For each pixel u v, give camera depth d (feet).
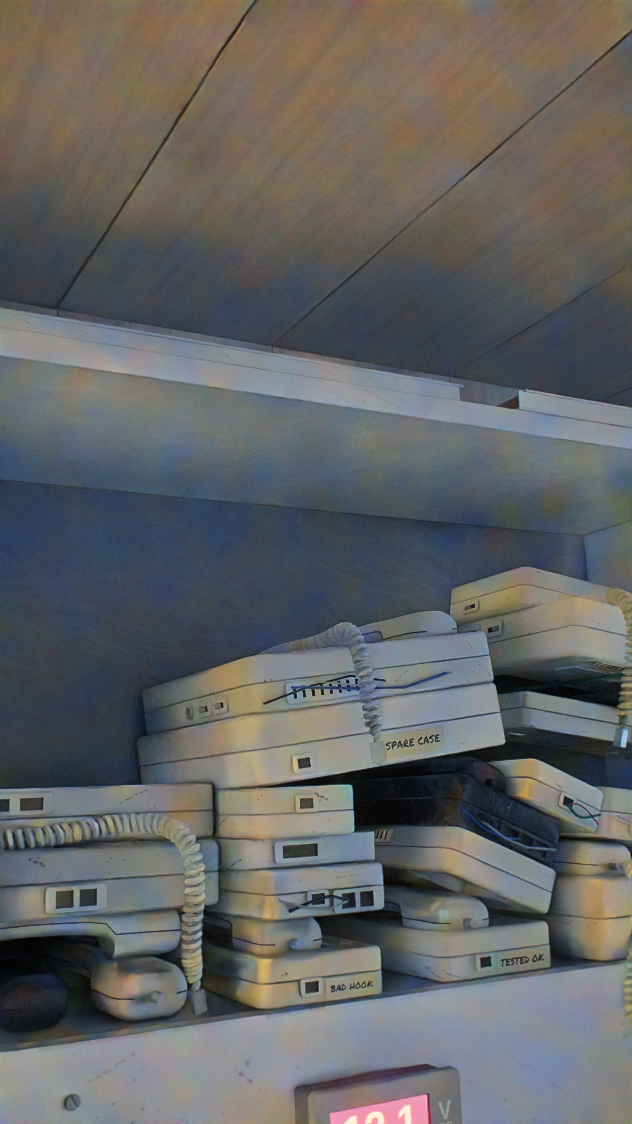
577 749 3.088
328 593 3.145
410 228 2.615
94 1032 1.904
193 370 2.190
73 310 2.975
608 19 1.927
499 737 2.464
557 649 2.666
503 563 3.472
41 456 2.593
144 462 2.671
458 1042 2.163
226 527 3.035
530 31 1.950
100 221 2.530
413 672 2.371
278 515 3.121
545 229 2.646
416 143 2.273
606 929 2.433
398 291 2.942
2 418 2.330
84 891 1.945
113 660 2.803
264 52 1.976
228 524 3.039
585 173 2.410
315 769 2.214
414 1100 1.992
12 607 2.709
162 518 2.949
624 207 2.560
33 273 2.763
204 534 2.998
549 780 2.461
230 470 2.765
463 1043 2.168
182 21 1.891
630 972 2.354
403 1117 1.975
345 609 3.161
